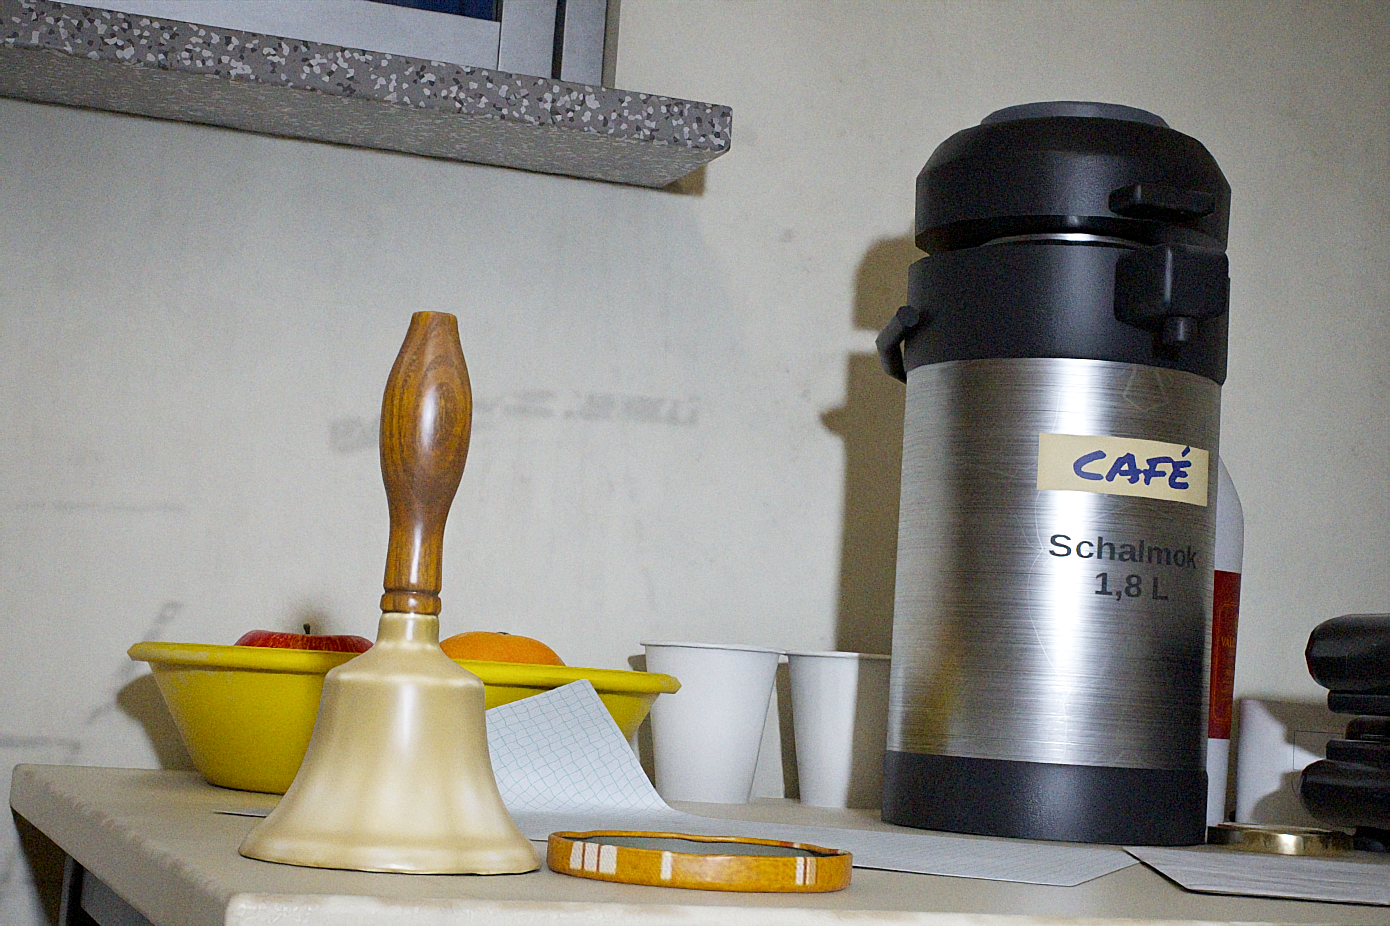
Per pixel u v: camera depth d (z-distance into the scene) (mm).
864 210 1268
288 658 902
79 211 1122
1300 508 1347
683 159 1155
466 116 1095
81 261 1121
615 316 1212
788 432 1240
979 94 1299
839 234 1261
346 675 633
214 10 1180
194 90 1078
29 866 1088
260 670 916
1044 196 992
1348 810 1028
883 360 1070
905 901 616
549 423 1195
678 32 1239
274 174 1157
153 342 1129
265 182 1155
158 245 1134
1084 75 1323
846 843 845
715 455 1225
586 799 950
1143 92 1336
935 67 1291
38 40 1024
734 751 1117
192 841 671
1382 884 794
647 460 1211
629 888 603
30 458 1104
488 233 1192
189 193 1141
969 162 1013
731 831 875
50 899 1090
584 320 1206
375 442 1162
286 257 1155
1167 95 1341
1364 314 1375
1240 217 1351
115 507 1116
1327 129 1378
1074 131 998
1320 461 1355
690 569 1214
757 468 1232
